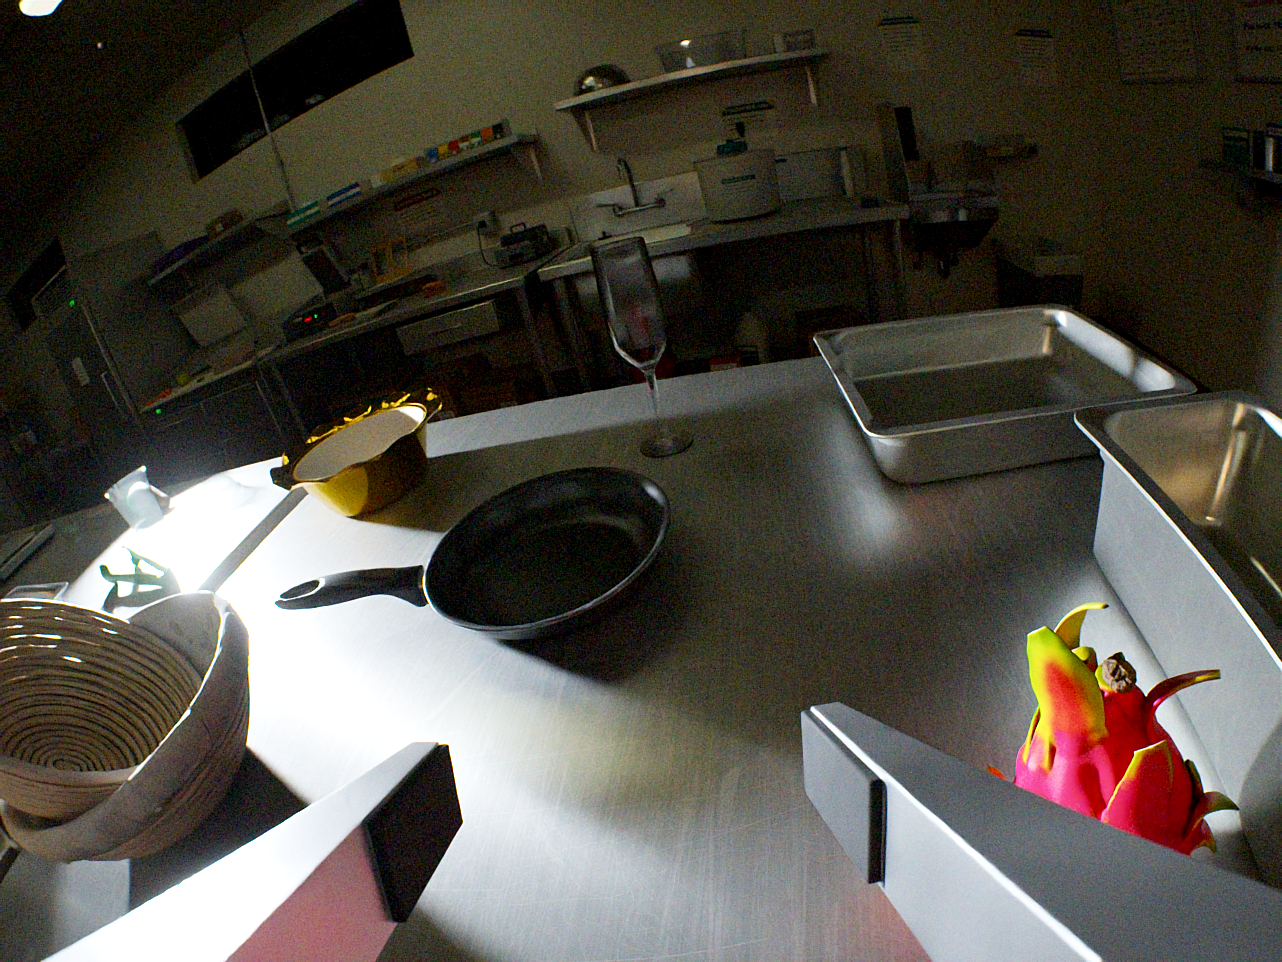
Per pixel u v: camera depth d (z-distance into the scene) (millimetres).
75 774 207
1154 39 1292
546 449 684
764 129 2315
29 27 996
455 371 2751
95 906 236
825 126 2264
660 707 334
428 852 75
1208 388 1652
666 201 2513
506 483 633
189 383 2865
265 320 2995
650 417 690
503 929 230
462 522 503
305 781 330
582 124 2310
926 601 348
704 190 2115
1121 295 2189
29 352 3649
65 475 4500
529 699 362
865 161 2319
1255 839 137
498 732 343
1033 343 581
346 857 56
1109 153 1930
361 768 334
